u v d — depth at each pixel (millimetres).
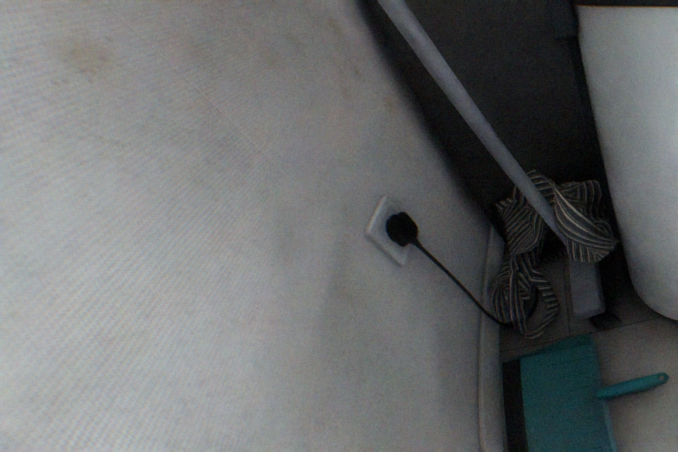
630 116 271
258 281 144
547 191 513
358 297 265
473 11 321
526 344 614
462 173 549
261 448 115
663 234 401
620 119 283
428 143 462
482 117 327
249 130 136
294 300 178
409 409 304
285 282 171
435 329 413
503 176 590
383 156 334
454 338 462
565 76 460
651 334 623
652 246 436
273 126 159
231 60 111
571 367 582
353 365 235
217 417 93
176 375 77
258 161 147
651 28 190
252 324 134
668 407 539
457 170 575
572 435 506
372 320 282
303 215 198
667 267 464
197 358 90
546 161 594
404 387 308
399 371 308
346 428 201
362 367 248
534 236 569
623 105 265
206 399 90
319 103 212
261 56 136
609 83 254
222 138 114
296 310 179
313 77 198
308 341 186
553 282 701
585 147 594
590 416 527
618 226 505
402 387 304
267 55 141
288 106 172
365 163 296
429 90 392
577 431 511
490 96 444
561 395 550
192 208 96
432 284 431
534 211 552
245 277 133
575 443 499
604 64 240
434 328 411
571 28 225
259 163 148
